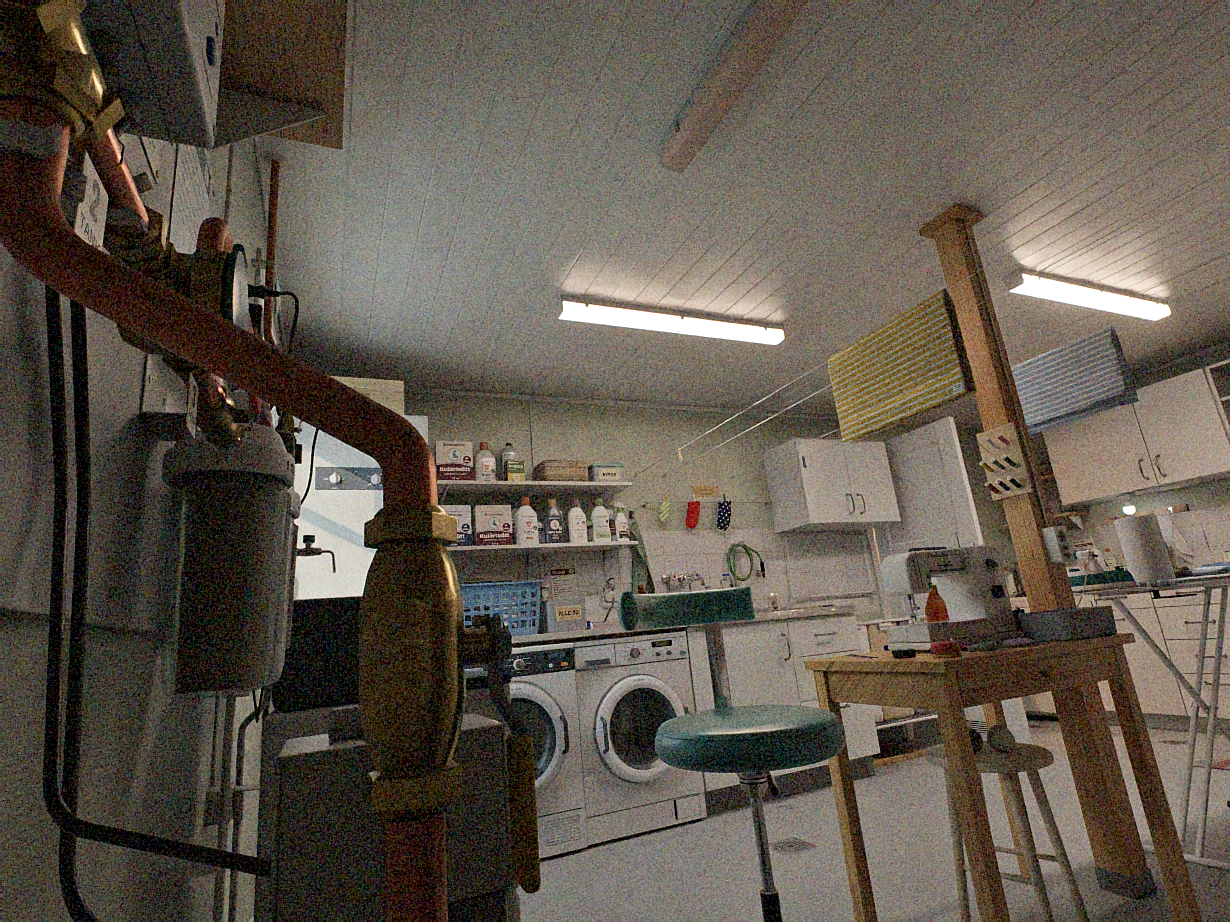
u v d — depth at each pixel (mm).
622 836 2738
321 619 1097
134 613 691
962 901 1721
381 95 1664
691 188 2132
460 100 1702
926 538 4190
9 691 457
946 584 2018
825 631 3450
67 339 502
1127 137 2086
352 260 2345
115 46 437
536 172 1991
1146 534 2191
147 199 708
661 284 2710
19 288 424
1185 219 2597
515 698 2657
